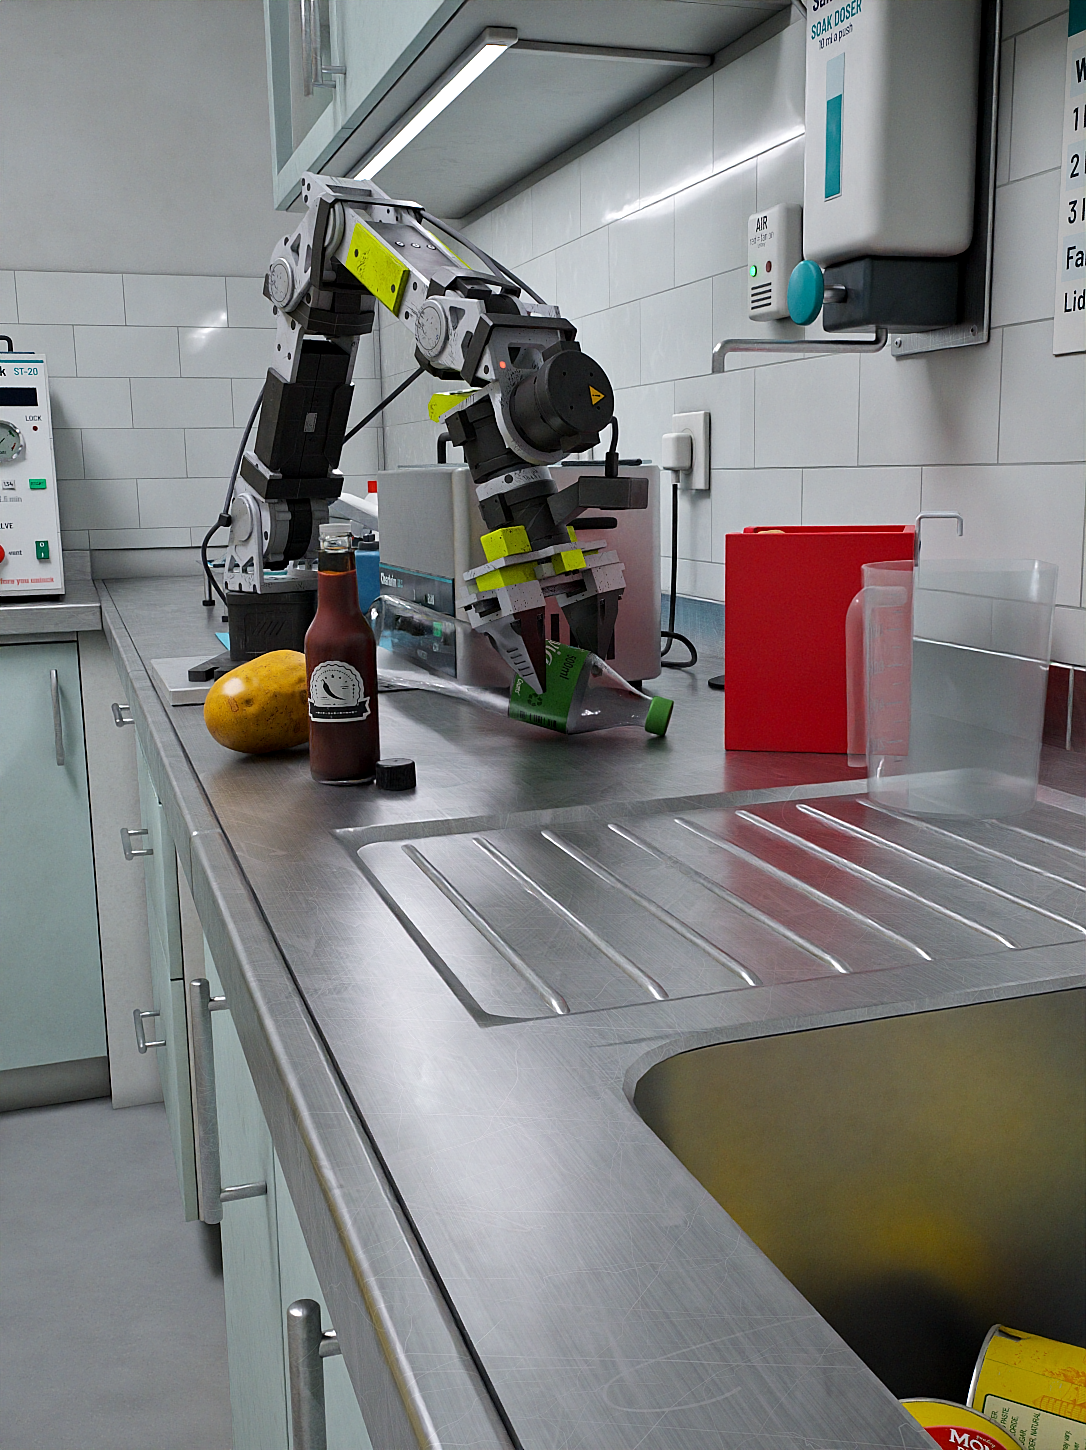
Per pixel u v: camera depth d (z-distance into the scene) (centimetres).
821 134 109.4
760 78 138.0
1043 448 102.5
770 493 142.0
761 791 90.8
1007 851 78.0
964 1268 56.4
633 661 132.2
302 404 129.1
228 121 286.5
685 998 55.2
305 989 56.9
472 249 116.6
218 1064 122.3
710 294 151.5
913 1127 55.0
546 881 73.8
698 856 78.0
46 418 234.6
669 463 156.5
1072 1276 58.1
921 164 104.2
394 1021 53.4
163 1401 173.9
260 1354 104.2
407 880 74.4
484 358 103.4
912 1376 56.1
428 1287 36.1
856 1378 32.2
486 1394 32.0
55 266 280.5
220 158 287.1
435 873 74.6
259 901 68.8
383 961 60.0
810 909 68.3
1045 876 73.1
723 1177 52.5
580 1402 31.5
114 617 210.8
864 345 110.8
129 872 248.3
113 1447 165.9
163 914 192.8
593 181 180.7
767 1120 52.9
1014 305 104.4
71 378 284.0
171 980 189.7
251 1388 113.5
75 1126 247.7
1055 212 99.6
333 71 171.4
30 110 274.8
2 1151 239.1
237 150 287.9
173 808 94.4
